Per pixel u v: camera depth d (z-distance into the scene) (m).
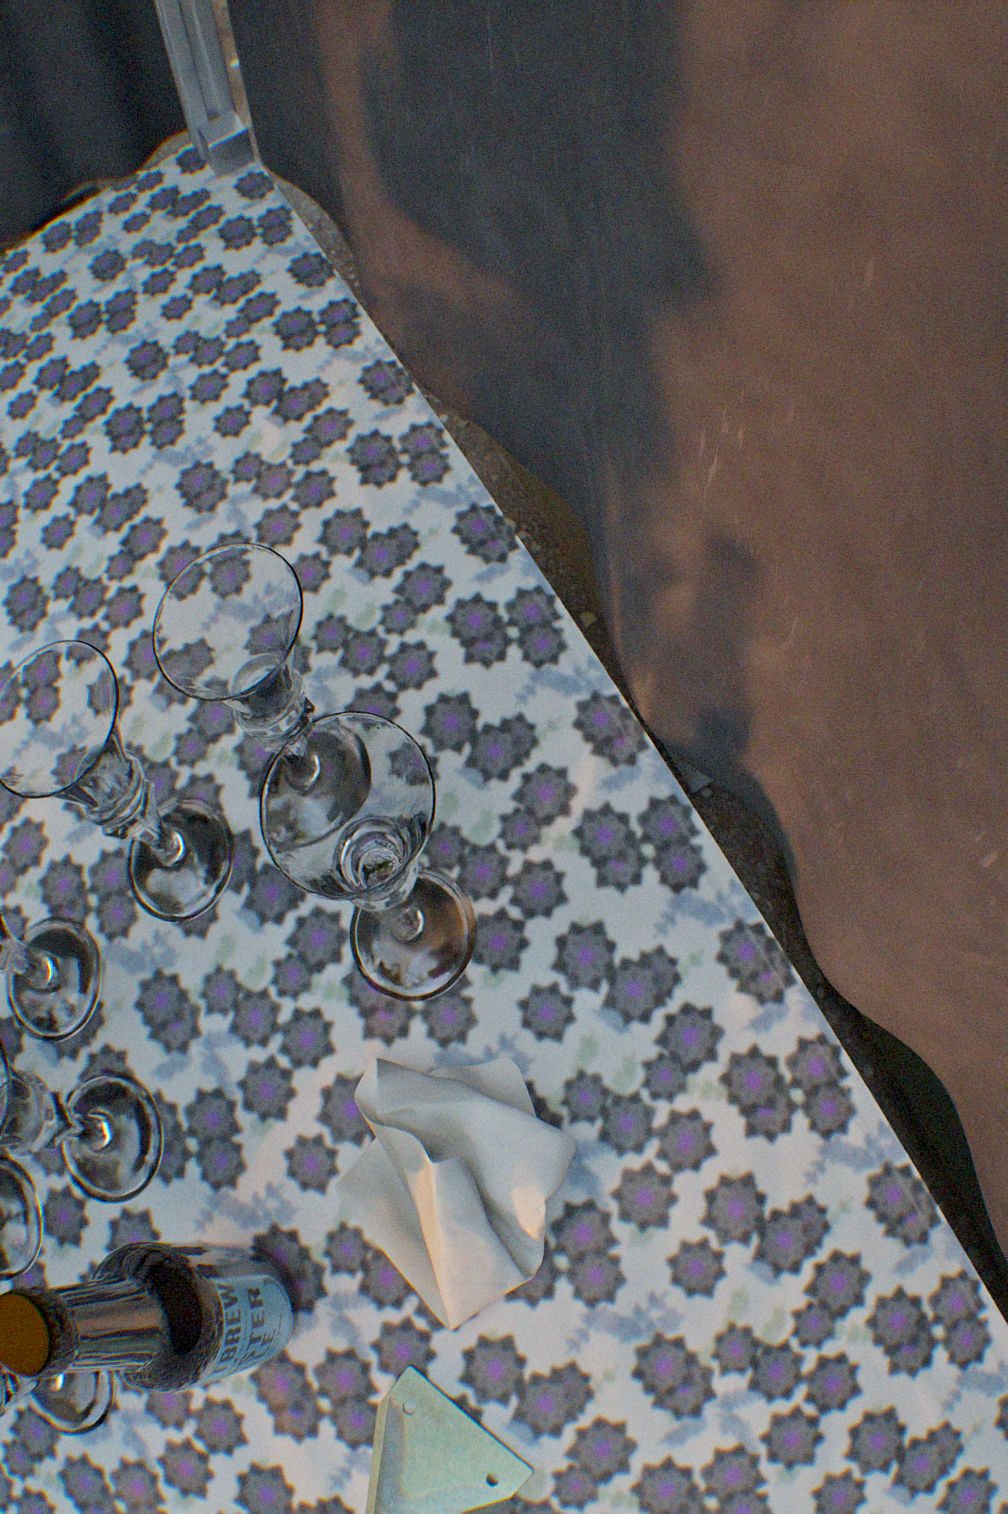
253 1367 0.429
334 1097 0.475
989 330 0.211
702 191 0.258
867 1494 0.410
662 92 0.251
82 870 0.510
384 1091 0.436
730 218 0.254
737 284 0.271
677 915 0.506
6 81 0.571
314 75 0.539
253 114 0.659
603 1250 0.453
